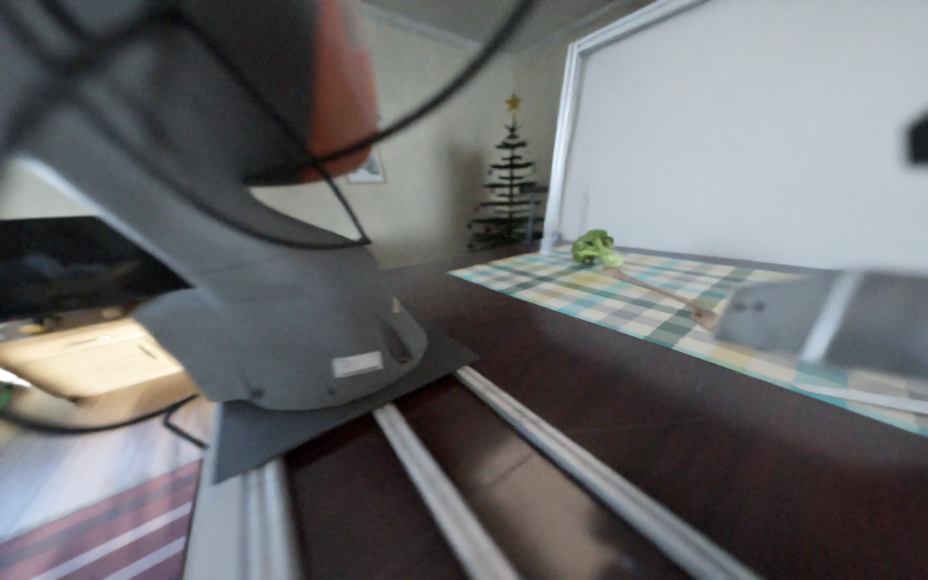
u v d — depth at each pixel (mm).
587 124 970
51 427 124
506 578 150
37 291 1185
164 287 1428
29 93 86
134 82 132
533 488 210
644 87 806
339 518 196
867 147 575
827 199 645
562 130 1020
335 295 243
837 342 91
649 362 356
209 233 181
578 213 1155
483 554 163
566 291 616
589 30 1759
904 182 562
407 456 223
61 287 1219
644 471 219
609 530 182
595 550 173
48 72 86
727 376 324
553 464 228
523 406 291
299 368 252
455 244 2812
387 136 169
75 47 95
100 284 1286
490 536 182
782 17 582
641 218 975
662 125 814
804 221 688
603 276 710
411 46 1764
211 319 242
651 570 163
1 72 118
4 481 953
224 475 209
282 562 161
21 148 85
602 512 193
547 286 654
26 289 1164
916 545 169
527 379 333
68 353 1230
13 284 1138
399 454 239
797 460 223
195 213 174
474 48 1971
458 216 2660
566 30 1821
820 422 257
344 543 181
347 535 186
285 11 130
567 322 473
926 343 83
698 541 162
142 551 739
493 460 234
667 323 453
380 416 265
